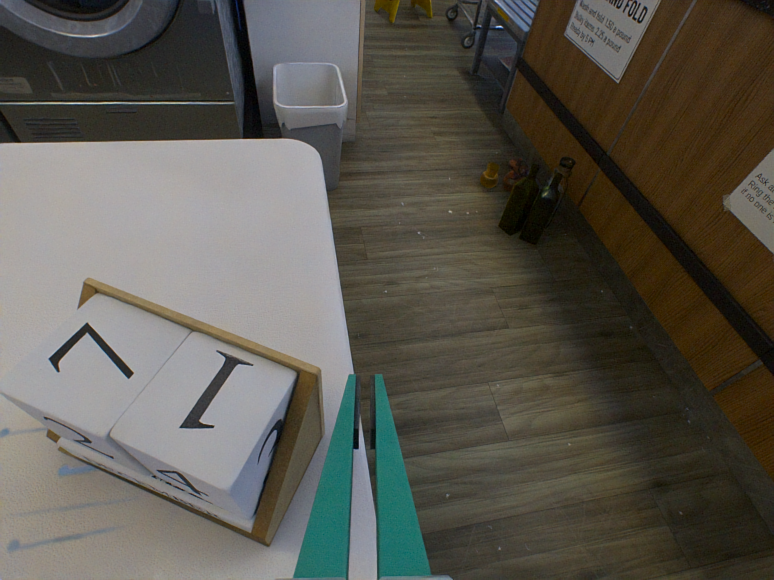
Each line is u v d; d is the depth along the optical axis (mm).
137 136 1483
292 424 223
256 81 1761
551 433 1194
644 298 1416
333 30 1666
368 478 278
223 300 356
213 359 222
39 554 234
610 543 1028
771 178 1007
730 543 1052
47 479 258
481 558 982
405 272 1538
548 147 1880
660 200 1322
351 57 1757
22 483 255
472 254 1630
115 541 241
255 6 1556
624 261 1491
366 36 2911
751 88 1036
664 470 1156
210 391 210
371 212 1734
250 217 424
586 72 1602
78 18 1172
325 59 1744
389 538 111
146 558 237
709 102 1142
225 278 371
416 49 2847
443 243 1655
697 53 1164
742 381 1116
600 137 1557
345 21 1650
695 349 1244
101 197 422
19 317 328
